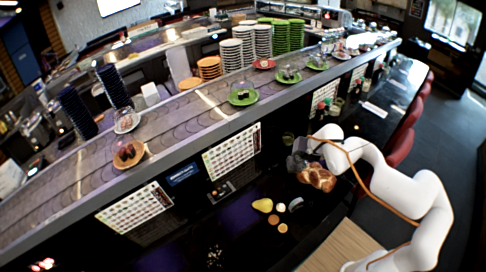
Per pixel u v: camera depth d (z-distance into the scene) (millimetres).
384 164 415
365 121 1221
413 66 2018
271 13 2836
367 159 520
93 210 565
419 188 310
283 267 1194
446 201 296
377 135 1113
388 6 4148
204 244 727
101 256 644
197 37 2398
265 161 1041
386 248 1146
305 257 1231
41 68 3487
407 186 331
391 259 389
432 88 2946
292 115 1118
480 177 1231
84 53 3331
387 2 4096
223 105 888
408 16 3789
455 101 2581
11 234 349
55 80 1884
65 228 516
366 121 1221
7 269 288
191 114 849
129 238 731
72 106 835
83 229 584
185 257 683
